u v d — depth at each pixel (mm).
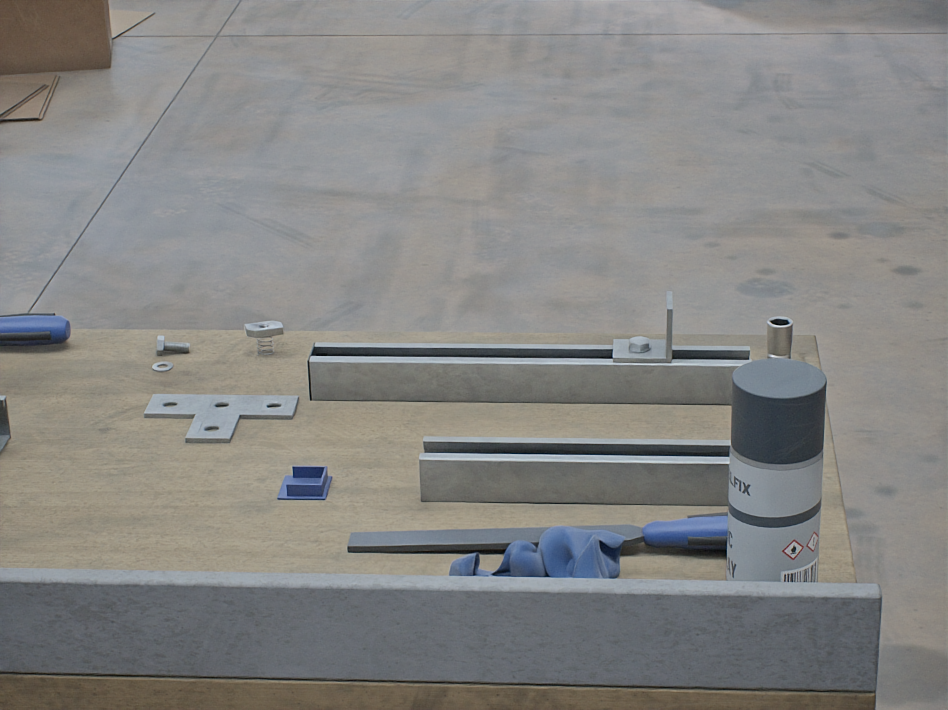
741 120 5408
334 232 4759
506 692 1502
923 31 6103
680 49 6003
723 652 1473
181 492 1778
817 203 4845
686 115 5457
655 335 2046
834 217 4761
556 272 4508
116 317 4349
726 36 6111
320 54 6054
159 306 4396
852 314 4262
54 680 1529
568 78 5778
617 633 1474
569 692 1497
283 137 5382
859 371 4016
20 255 4682
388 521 1722
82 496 1776
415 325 4271
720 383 1893
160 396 1939
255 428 1885
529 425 1875
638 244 4643
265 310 4362
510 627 1479
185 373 1995
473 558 1608
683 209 4833
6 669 1528
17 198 5020
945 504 3532
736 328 4214
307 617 1489
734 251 4590
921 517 3493
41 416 1919
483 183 5028
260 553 1680
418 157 5212
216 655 1508
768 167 5077
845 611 1452
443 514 1731
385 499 1757
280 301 4403
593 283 4447
